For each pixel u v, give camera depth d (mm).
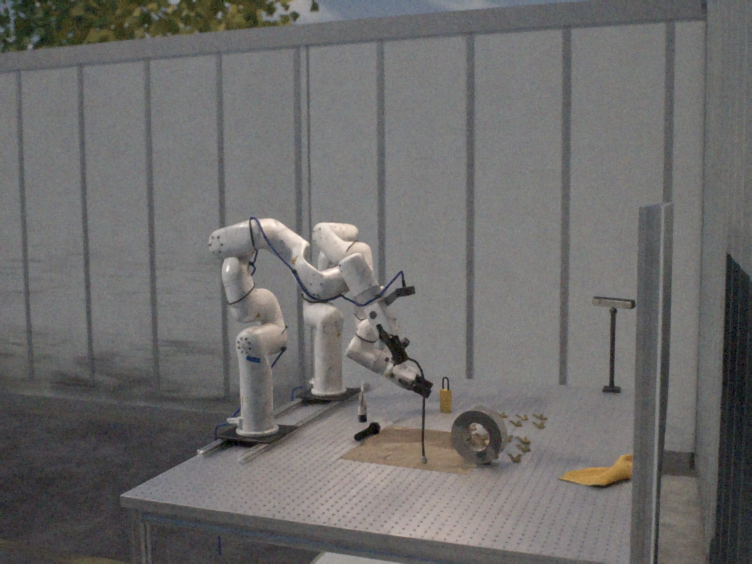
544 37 5138
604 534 1745
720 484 2908
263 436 2415
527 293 5330
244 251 2307
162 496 1997
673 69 4906
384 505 1932
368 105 5563
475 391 3074
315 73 5667
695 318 5002
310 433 2538
